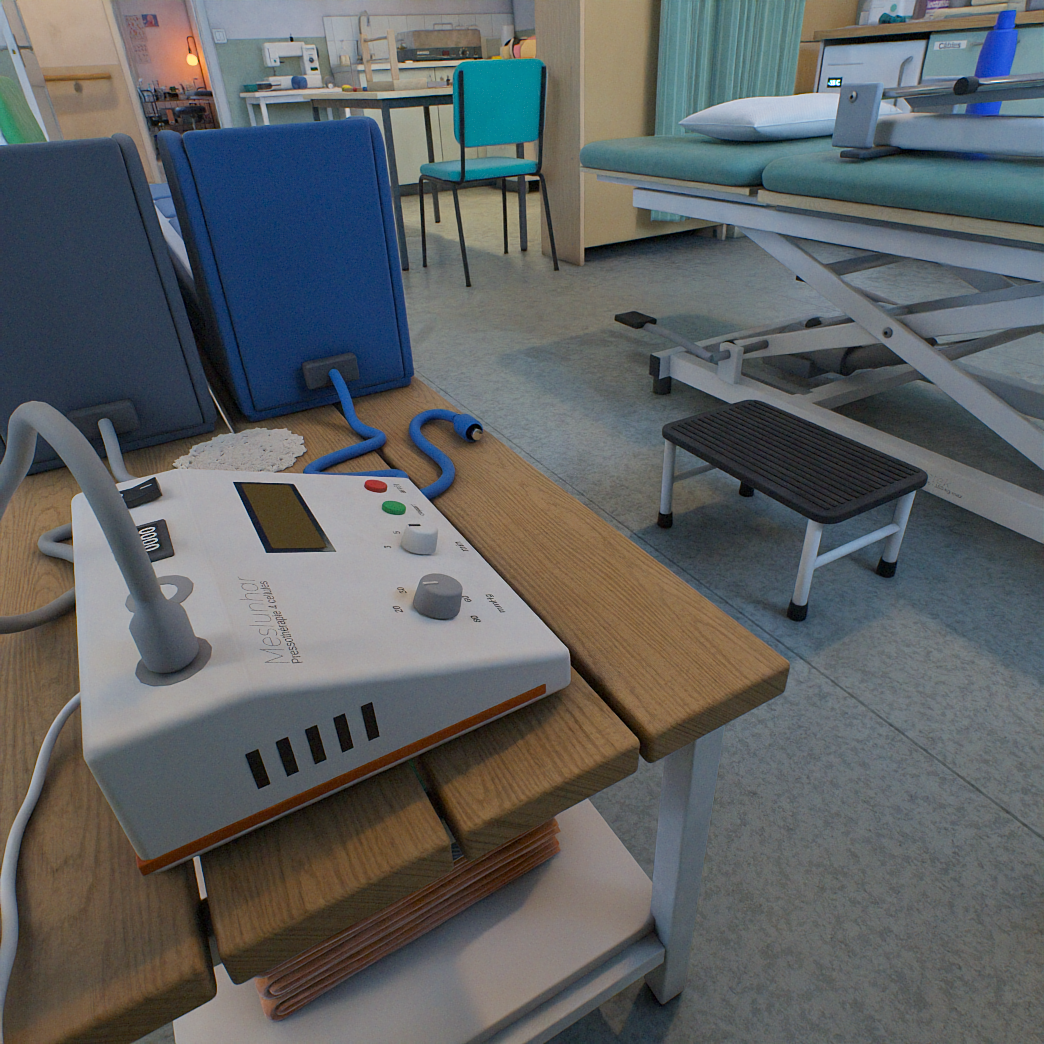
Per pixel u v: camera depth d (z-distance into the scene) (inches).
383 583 17.04
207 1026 23.16
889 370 71.96
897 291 108.82
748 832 33.70
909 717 39.08
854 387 68.69
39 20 222.94
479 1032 22.67
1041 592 47.48
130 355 28.05
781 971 28.51
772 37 122.88
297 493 20.45
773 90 126.12
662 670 17.68
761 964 28.76
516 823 14.89
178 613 12.68
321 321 31.10
